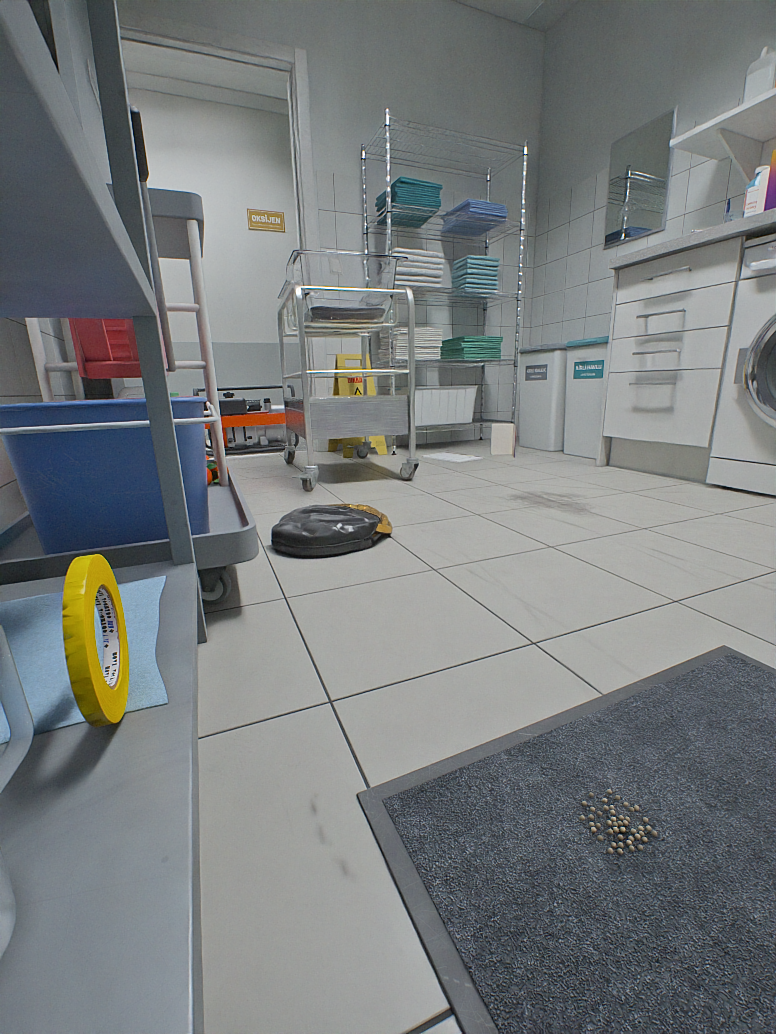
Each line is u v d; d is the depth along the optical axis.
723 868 0.355
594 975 0.292
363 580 0.943
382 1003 0.286
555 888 0.347
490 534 1.213
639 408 1.905
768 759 0.458
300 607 0.832
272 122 3.453
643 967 0.295
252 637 0.734
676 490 1.651
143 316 0.576
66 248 0.301
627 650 0.670
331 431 1.786
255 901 0.349
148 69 2.996
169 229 1.132
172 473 0.638
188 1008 0.182
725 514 1.339
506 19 2.660
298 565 1.032
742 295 1.492
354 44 2.395
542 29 2.738
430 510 1.463
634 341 1.883
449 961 0.304
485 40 2.646
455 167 2.777
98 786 0.292
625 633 0.716
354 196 2.596
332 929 0.329
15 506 1.056
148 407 0.605
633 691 0.574
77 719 0.352
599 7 2.401
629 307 1.882
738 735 0.492
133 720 0.352
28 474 0.652
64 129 0.173
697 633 0.709
